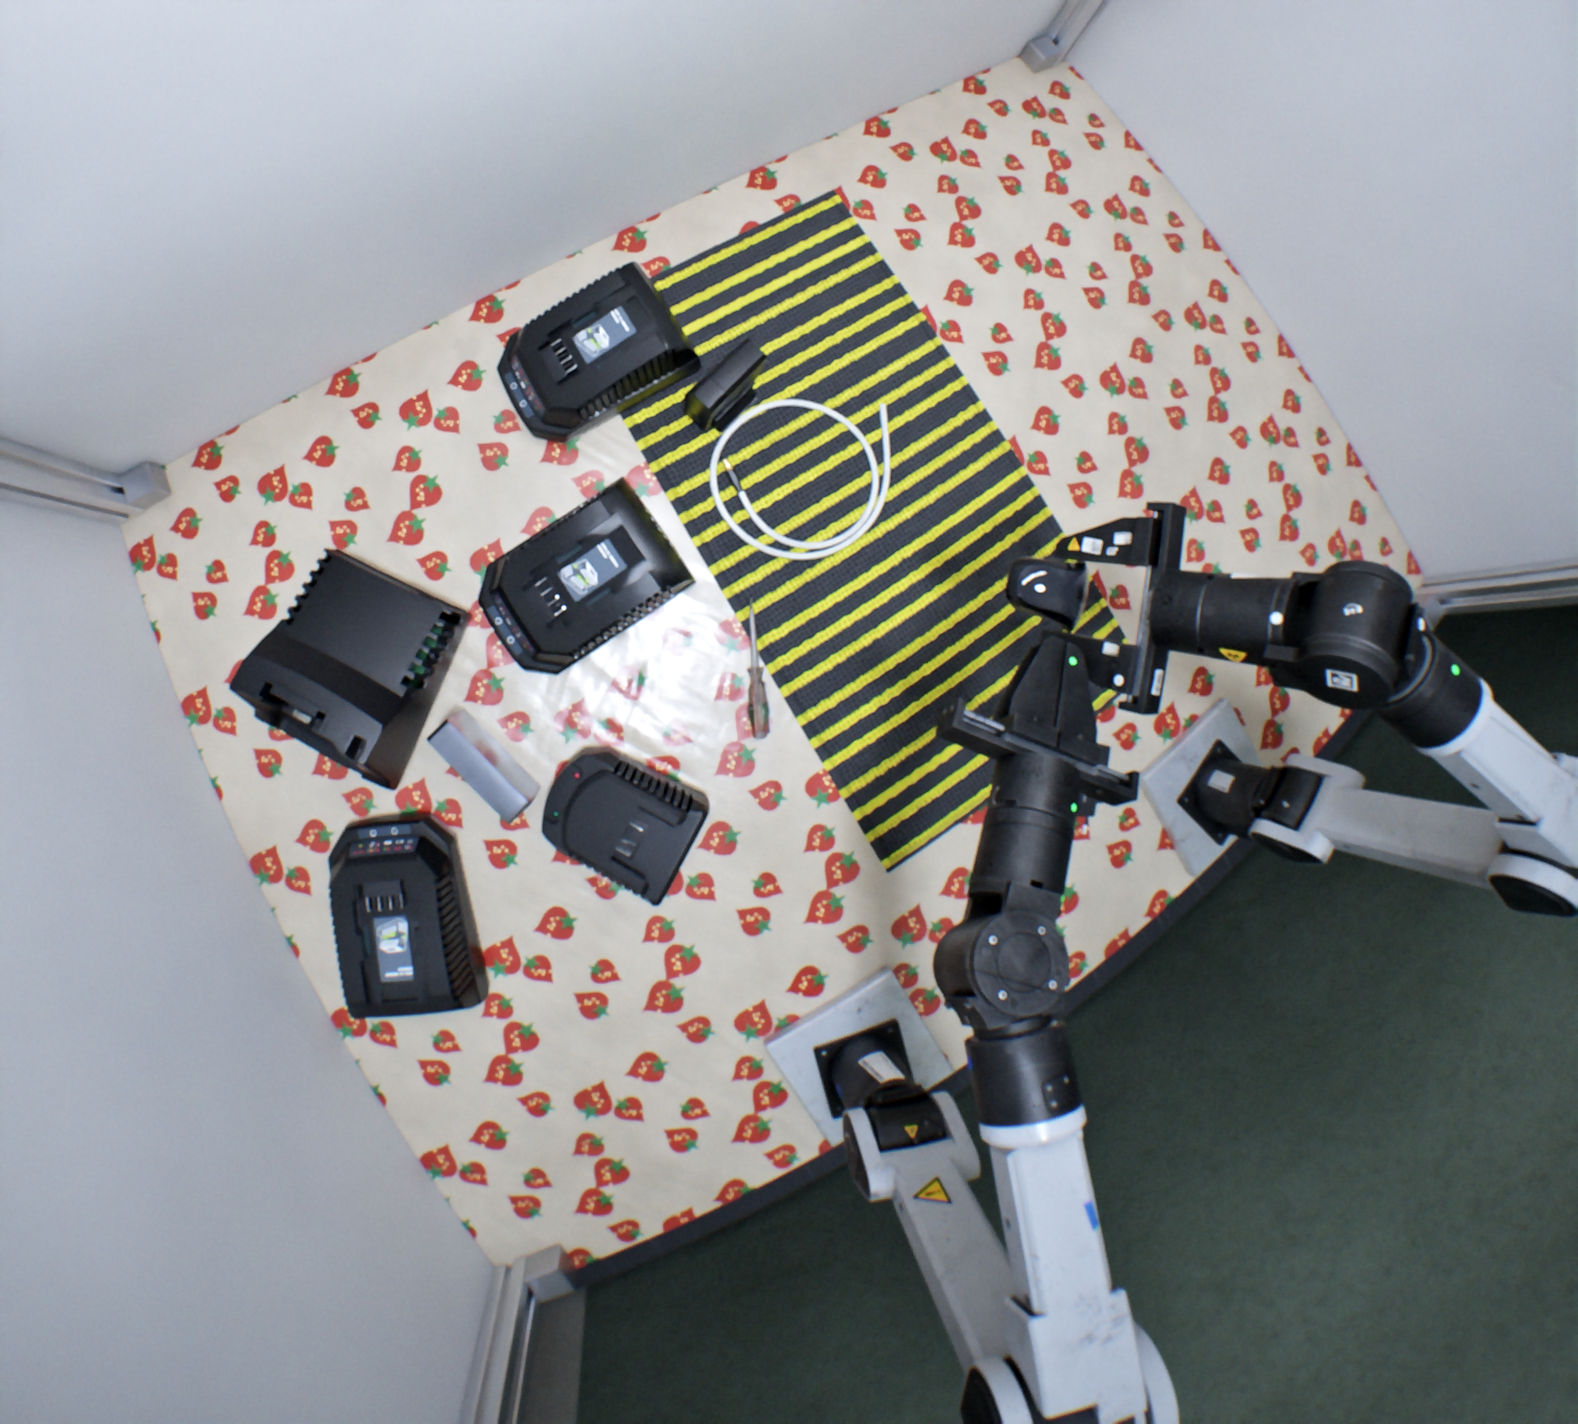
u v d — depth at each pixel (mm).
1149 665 416
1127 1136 573
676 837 581
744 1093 544
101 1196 248
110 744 526
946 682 687
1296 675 324
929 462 764
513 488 750
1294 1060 529
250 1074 423
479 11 457
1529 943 436
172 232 471
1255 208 791
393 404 777
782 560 728
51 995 320
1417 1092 395
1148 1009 751
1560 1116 277
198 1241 274
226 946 503
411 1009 508
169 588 700
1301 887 770
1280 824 503
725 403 719
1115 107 933
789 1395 423
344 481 747
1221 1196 432
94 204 407
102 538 675
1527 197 468
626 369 710
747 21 611
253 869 607
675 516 744
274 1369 237
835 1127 518
